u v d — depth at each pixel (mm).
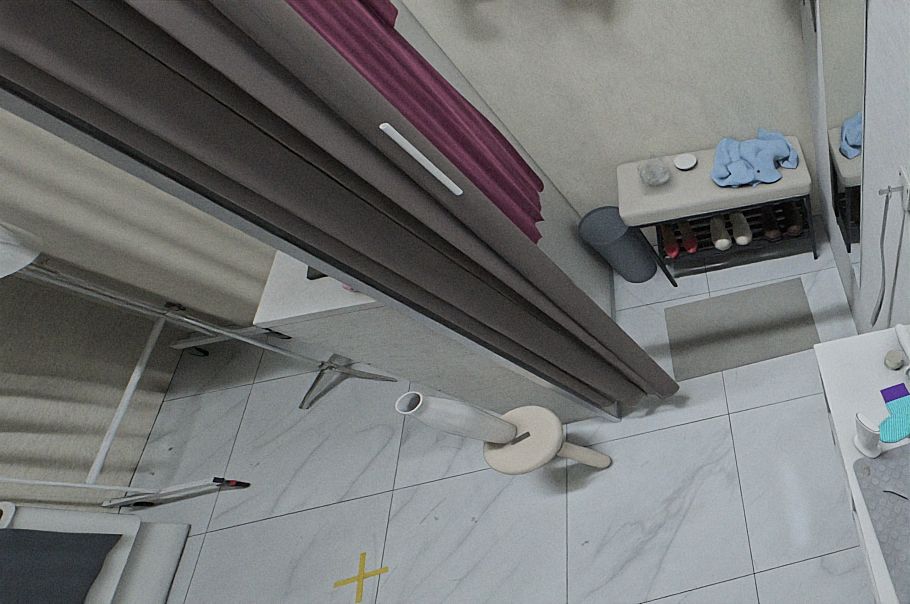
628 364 1249
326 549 1438
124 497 1411
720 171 1445
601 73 1275
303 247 684
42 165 1106
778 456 1561
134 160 523
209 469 1545
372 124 559
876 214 952
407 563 1420
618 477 1532
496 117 1303
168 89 484
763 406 1638
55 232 1257
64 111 480
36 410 1379
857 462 720
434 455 1564
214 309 1621
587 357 1206
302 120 518
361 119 550
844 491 1511
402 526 1467
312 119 529
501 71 1211
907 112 619
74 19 424
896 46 598
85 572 1213
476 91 1237
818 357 803
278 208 617
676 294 1842
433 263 784
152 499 1504
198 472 1541
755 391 1663
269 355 1728
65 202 1197
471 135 1004
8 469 1308
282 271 884
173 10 423
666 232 1756
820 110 1332
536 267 845
